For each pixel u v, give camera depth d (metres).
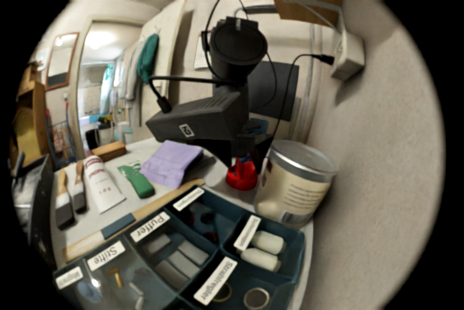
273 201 0.146
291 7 0.168
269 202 0.152
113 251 0.057
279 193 0.138
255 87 0.539
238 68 0.104
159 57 0.825
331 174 0.107
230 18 0.079
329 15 0.123
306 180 0.115
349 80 0.150
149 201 0.168
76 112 0.635
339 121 0.207
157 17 0.684
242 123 0.096
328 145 0.260
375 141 0.076
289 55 0.554
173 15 0.613
